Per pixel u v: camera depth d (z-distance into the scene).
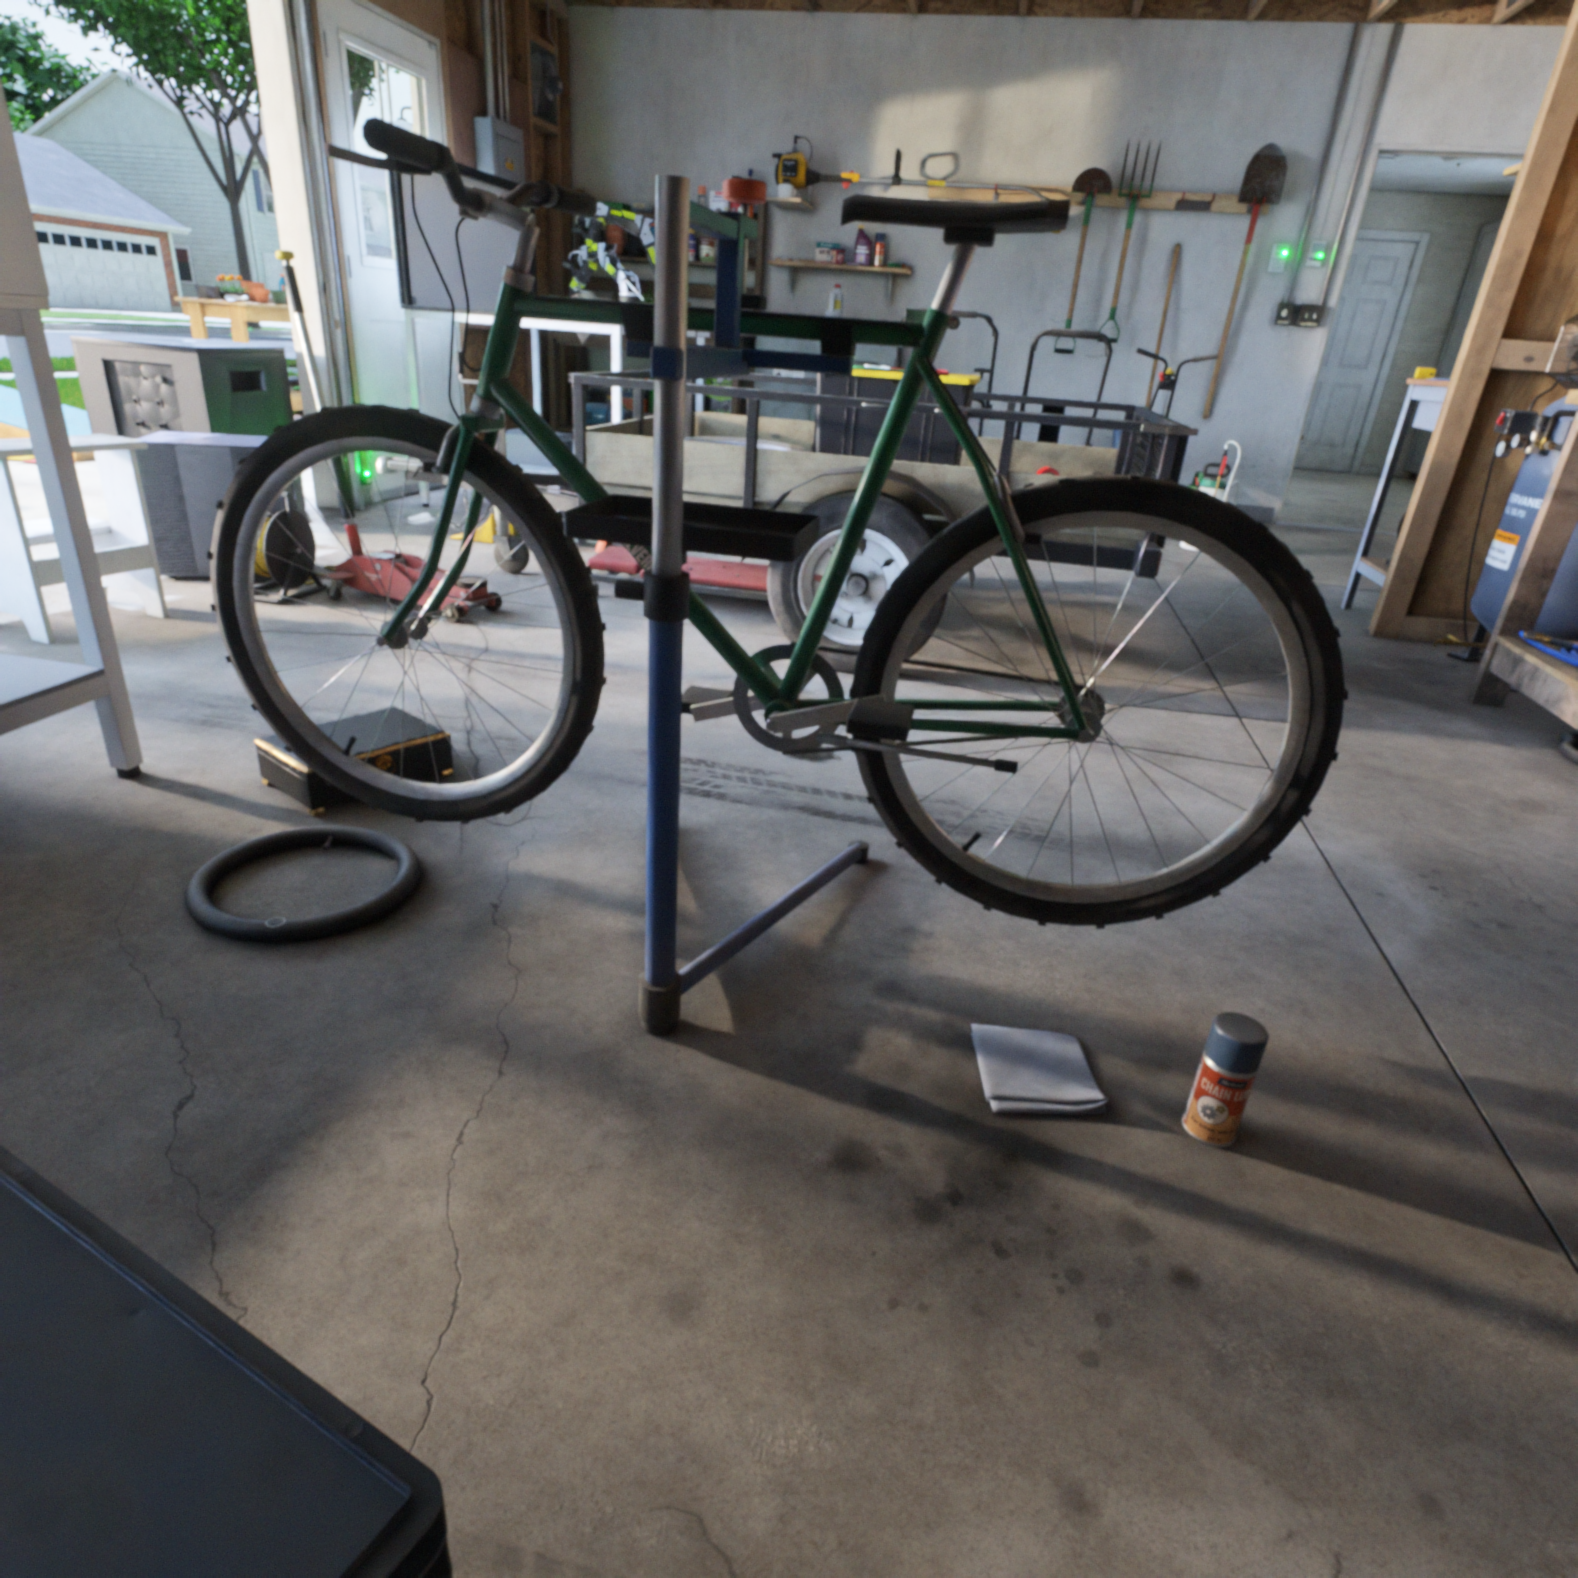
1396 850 2.082
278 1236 1.042
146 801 1.898
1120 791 2.265
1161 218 5.849
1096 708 1.403
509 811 1.629
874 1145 1.217
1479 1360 1.008
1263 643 3.579
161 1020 1.335
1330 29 5.357
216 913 1.515
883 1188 1.156
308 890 1.652
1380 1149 1.272
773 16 5.842
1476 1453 0.920
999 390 6.397
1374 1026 1.512
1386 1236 1.144
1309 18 5.356
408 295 4.475
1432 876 1.984
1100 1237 1.114
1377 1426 0.937
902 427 1.270
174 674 2.529
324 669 2.642
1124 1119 1.289
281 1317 0.960
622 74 6.120
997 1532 0.830
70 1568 0.403
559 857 1.811
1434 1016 1.547
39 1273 0.521
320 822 1.869
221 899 1.610
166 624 2.898
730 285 1.186
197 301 6.433
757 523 1.281
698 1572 0.788
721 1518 0.825
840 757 2.335
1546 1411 0.963
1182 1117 1.296
